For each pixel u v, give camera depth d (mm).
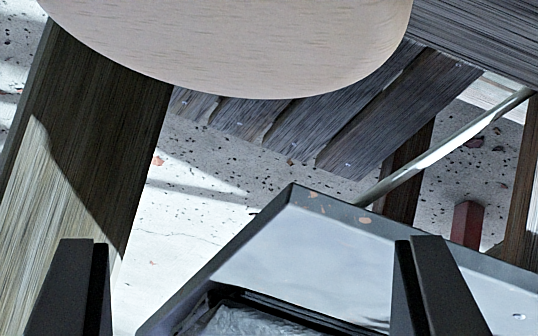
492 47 463
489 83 1839
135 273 3189
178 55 386
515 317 1387
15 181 1513
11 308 1468
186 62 388
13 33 2380
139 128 1579
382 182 1380
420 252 205
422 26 462
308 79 383
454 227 2532
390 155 1860
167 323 1623
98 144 1557
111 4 370
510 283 1336
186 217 2866
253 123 1817
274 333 1481
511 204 1442
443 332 187
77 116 1560
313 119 1774
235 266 1435
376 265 1357
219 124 1840
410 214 1825
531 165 1429
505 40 458
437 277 199
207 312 1490
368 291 1415
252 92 396
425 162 1402
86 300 194
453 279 199
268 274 1434
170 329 1638
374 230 1308
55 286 196
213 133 2530
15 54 2441
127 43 387
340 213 1303
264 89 393
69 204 1524
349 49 366
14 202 1506
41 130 1541
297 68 379
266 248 1380
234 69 386
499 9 444
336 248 1344
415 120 1720
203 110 1817
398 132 1755
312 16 355
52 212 1516
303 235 1335
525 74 472
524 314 1380
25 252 1492
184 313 1582
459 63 1589
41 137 1539
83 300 193
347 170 1871
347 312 1474
